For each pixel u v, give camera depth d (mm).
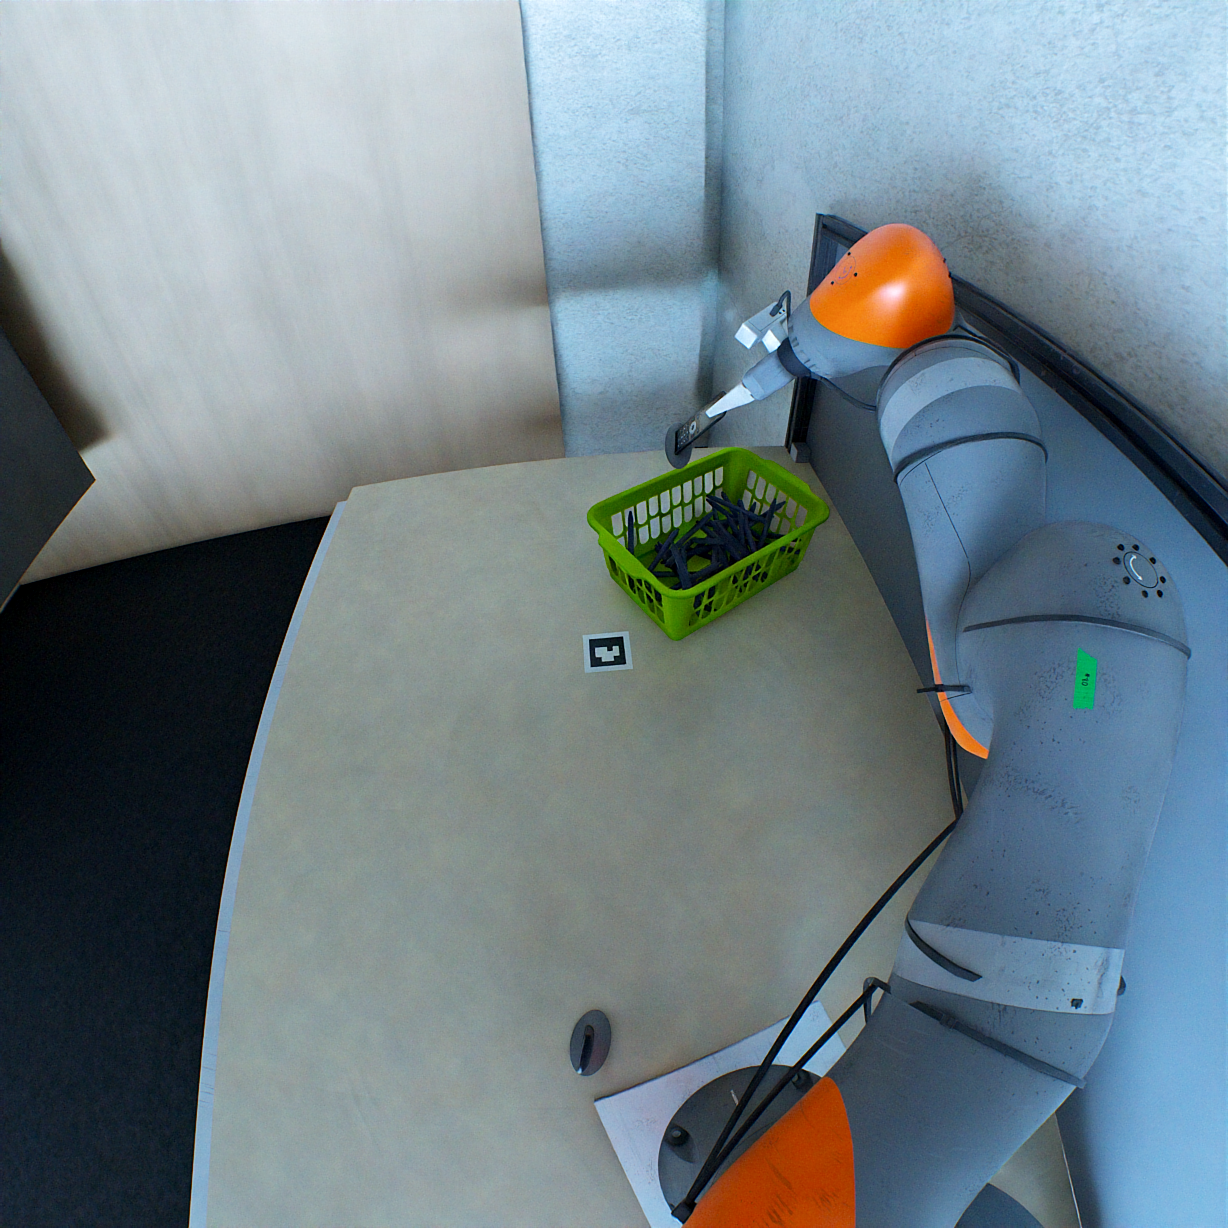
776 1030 523
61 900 1159
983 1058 163
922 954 223
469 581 1039
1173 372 323
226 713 1679
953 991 193
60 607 2122
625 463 1264
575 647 929
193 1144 776
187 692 1740
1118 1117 303
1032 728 214
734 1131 363
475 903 660
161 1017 987
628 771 782
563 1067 520
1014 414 306
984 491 326
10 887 1149
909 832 687
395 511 1197
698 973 593
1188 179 235
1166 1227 204
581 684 881
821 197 945
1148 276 316
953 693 324
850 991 556
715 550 993
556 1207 401
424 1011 562
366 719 849
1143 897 353
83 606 2109
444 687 886
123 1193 645
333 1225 361
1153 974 318
